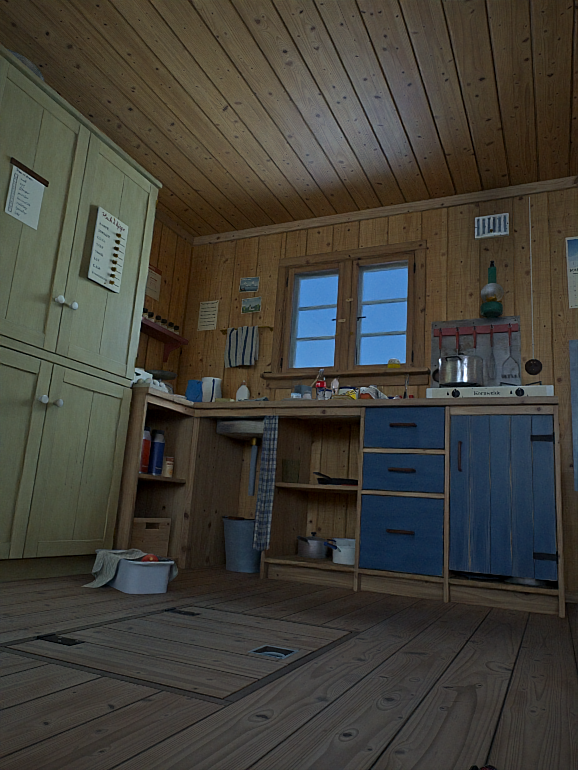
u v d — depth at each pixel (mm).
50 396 2312
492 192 3251
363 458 2707
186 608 1870
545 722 1020
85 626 1514
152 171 3322
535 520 2333
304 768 773
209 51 2408
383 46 2319
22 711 902
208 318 3918
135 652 1296
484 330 3098
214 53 2417
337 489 2750
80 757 758
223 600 2076
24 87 2236
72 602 1834
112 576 2171
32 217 2259
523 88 2490
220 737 856
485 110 2640
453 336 3178
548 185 3126
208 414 3116
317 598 2280
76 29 2341
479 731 954
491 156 2969
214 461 3257
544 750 892
